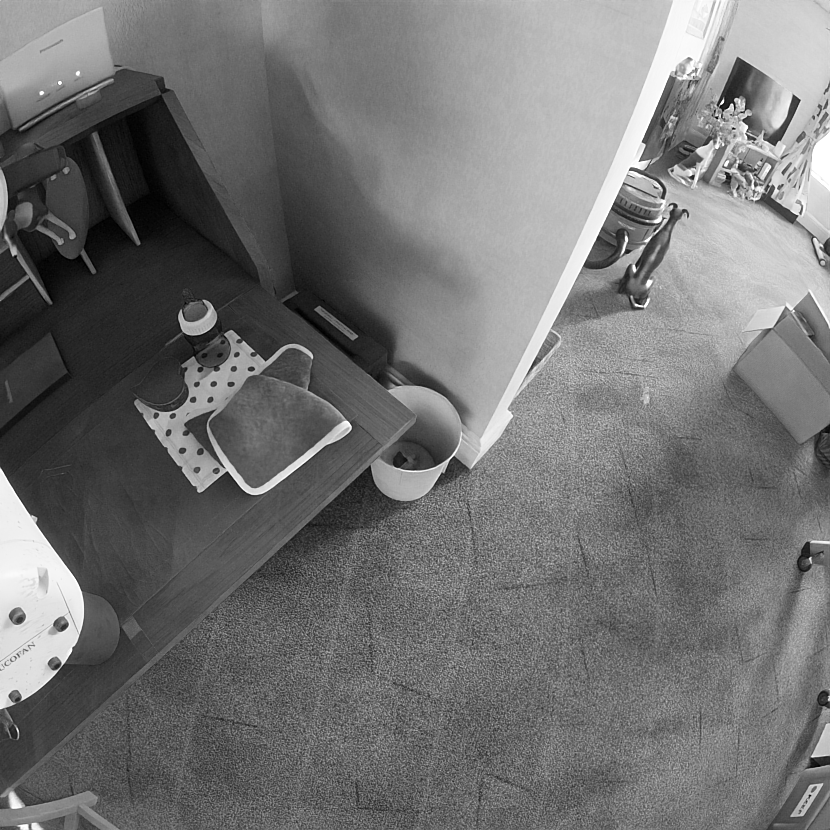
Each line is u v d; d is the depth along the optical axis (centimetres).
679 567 116.5
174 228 66.0
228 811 74.1
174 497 43.0
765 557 118.8
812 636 102.5
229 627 99.6
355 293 112.8
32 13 25.1
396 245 88.0
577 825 76.9
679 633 105.8
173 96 43.9
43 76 33.0
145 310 56.0
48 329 53.1
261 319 56.4
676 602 110.7
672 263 196.9
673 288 185.5
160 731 82.6
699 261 202.9
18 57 26.3
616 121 41.6
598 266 177.9
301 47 64.0
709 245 214.9
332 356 54.1
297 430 47.0
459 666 100.0
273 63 71.6
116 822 63.8
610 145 44.4
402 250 87.7
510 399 111.3
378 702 94.0
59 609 13.5
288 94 76.1
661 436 140.6
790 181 248.8
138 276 59.5
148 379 47.6
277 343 54.4
